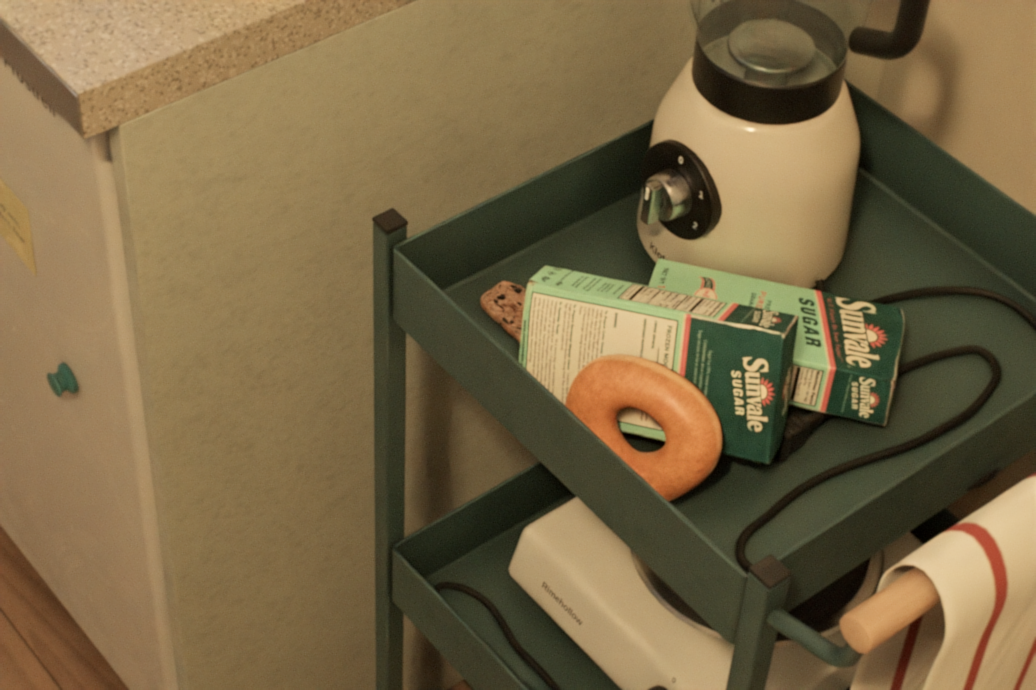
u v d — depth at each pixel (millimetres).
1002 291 1469
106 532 1823
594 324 1302
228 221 1439
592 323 1302
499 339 1411
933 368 1410
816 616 1556
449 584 1654
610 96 1645
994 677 1234
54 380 1692
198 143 1374
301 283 1533
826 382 1339
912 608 1116
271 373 1574
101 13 1338
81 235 1530
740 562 1275
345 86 1434
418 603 1606
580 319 1305
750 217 1382
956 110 1563
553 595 1609
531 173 1637
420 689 2032
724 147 1364
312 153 1454
